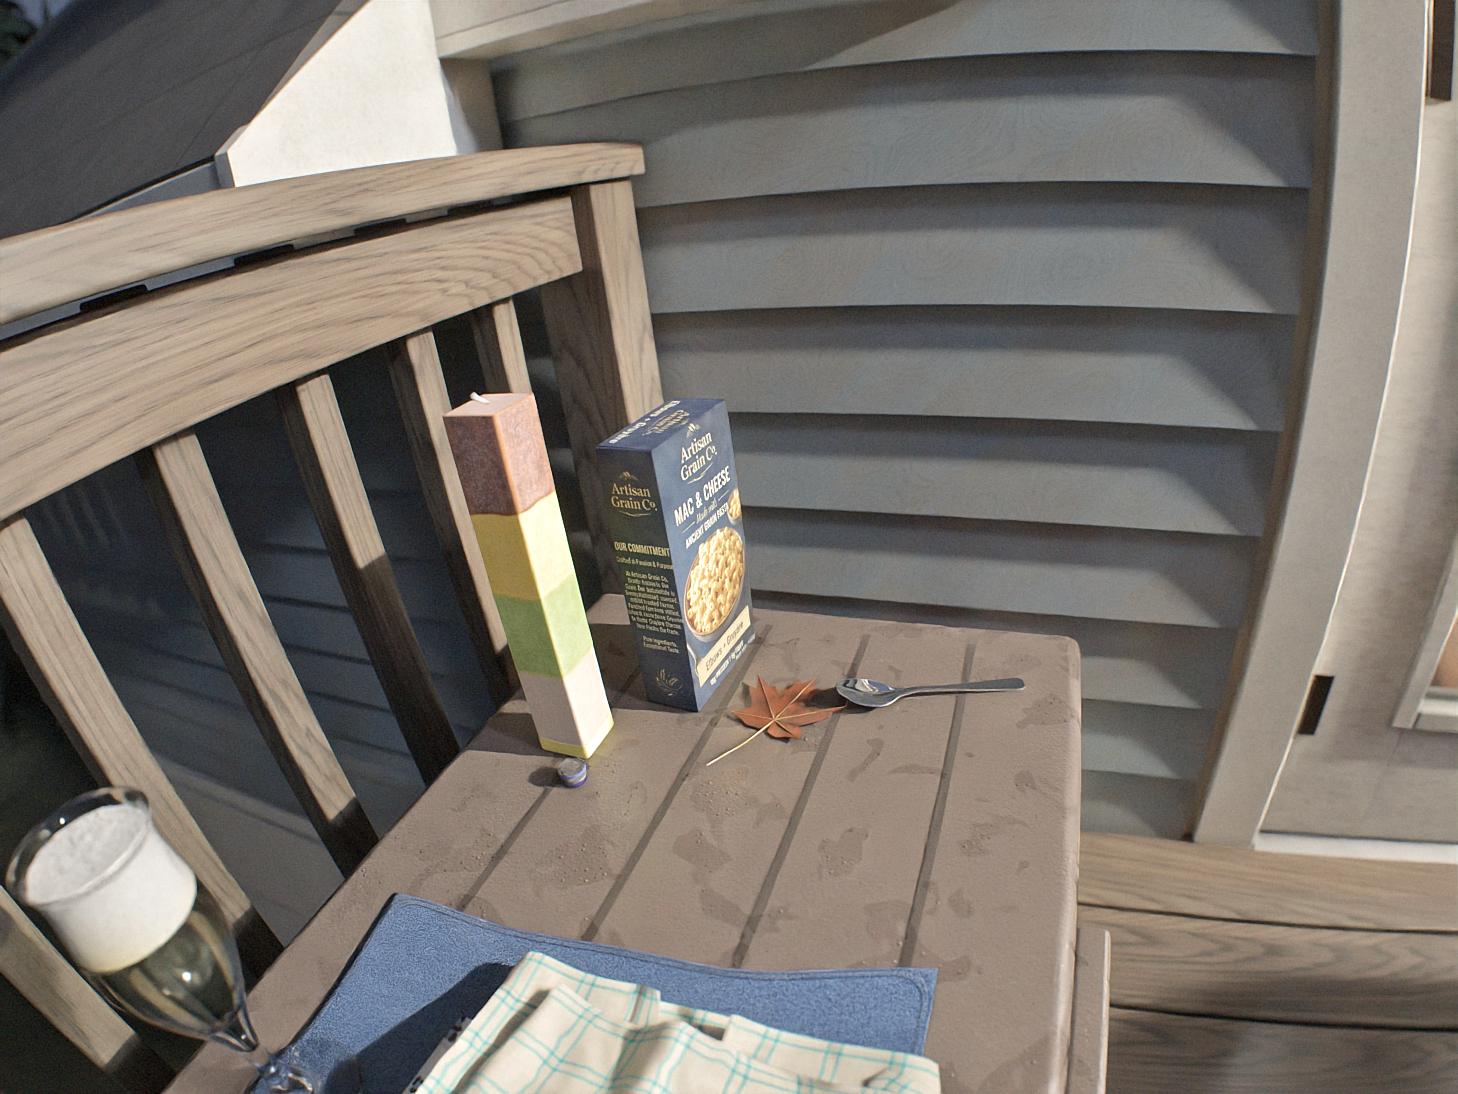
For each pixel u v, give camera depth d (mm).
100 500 1588
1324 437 710
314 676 1564
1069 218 712
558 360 869
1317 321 663
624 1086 305
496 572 480
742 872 441
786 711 564
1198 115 622
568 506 1101
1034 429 832
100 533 1668
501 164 591
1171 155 646
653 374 920
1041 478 851
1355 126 566
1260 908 896
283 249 496
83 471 350
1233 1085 702
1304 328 686
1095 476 828
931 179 732
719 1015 356
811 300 836
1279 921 873
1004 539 906
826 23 689
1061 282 740
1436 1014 700
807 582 1020
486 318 738
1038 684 560
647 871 447
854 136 739
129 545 1628
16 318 275
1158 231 687
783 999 363
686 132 791
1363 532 763
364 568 604
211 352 419
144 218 327
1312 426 710
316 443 548
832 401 887
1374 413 679
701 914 416
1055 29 625
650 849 463
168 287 386
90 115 810
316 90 598
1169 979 837
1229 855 981
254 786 1994
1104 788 1030
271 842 2085
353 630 1429
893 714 551
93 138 745
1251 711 886
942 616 986
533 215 711
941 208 751
